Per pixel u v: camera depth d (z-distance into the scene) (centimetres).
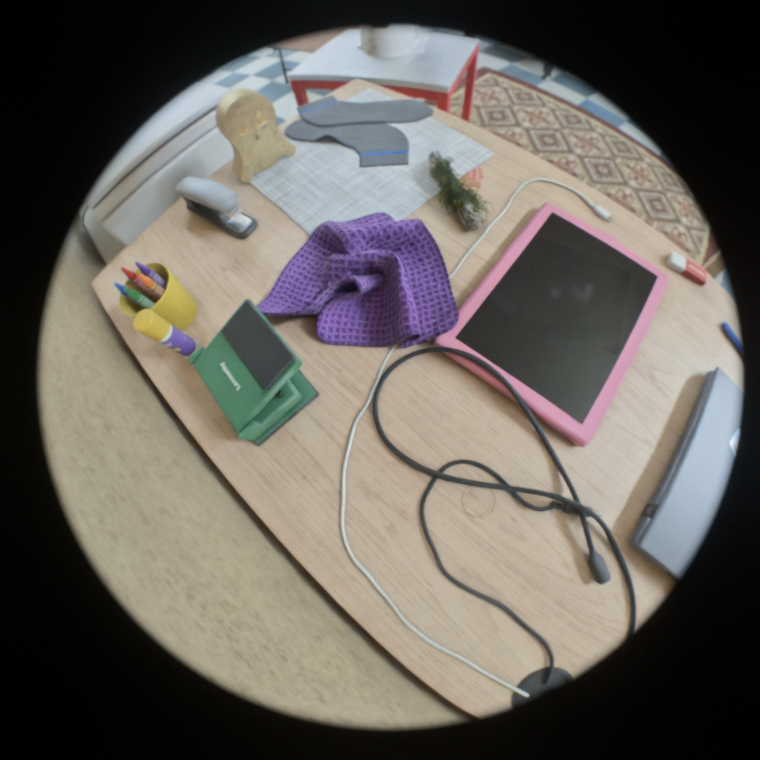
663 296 34.7
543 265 34.9
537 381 30.8
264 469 31.6
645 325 31.9
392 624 26.6
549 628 25.4
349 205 41.3
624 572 25.9
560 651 24.6
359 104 48.4
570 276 34.2
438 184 41.5
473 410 32.1
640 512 27.8
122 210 45.8
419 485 30.2
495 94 161.0
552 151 143.1
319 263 38.5
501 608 26.1
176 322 35.2
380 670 25.4
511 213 39.6
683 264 34.7
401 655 25.6
